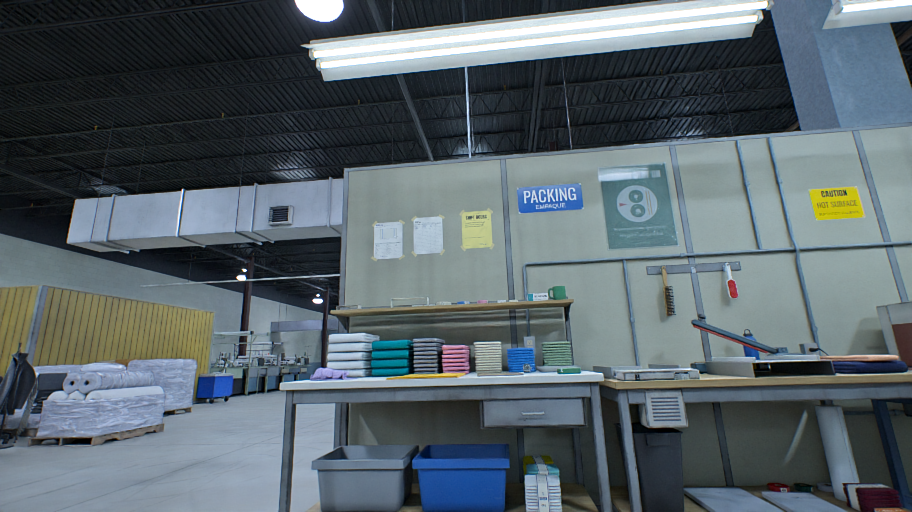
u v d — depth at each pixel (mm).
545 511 1949
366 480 2174
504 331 2857
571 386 1950
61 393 6041
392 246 3093
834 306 2665
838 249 2743
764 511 1976
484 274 2967
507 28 2268
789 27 3492
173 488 3573
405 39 2321
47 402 6018
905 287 2645
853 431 2492
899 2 2128
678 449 2055
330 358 2523
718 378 1940
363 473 2180
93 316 9266
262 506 3036
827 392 1880
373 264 3077
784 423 2541
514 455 2667
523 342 2826
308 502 3091
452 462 2126
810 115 3317
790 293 2712
